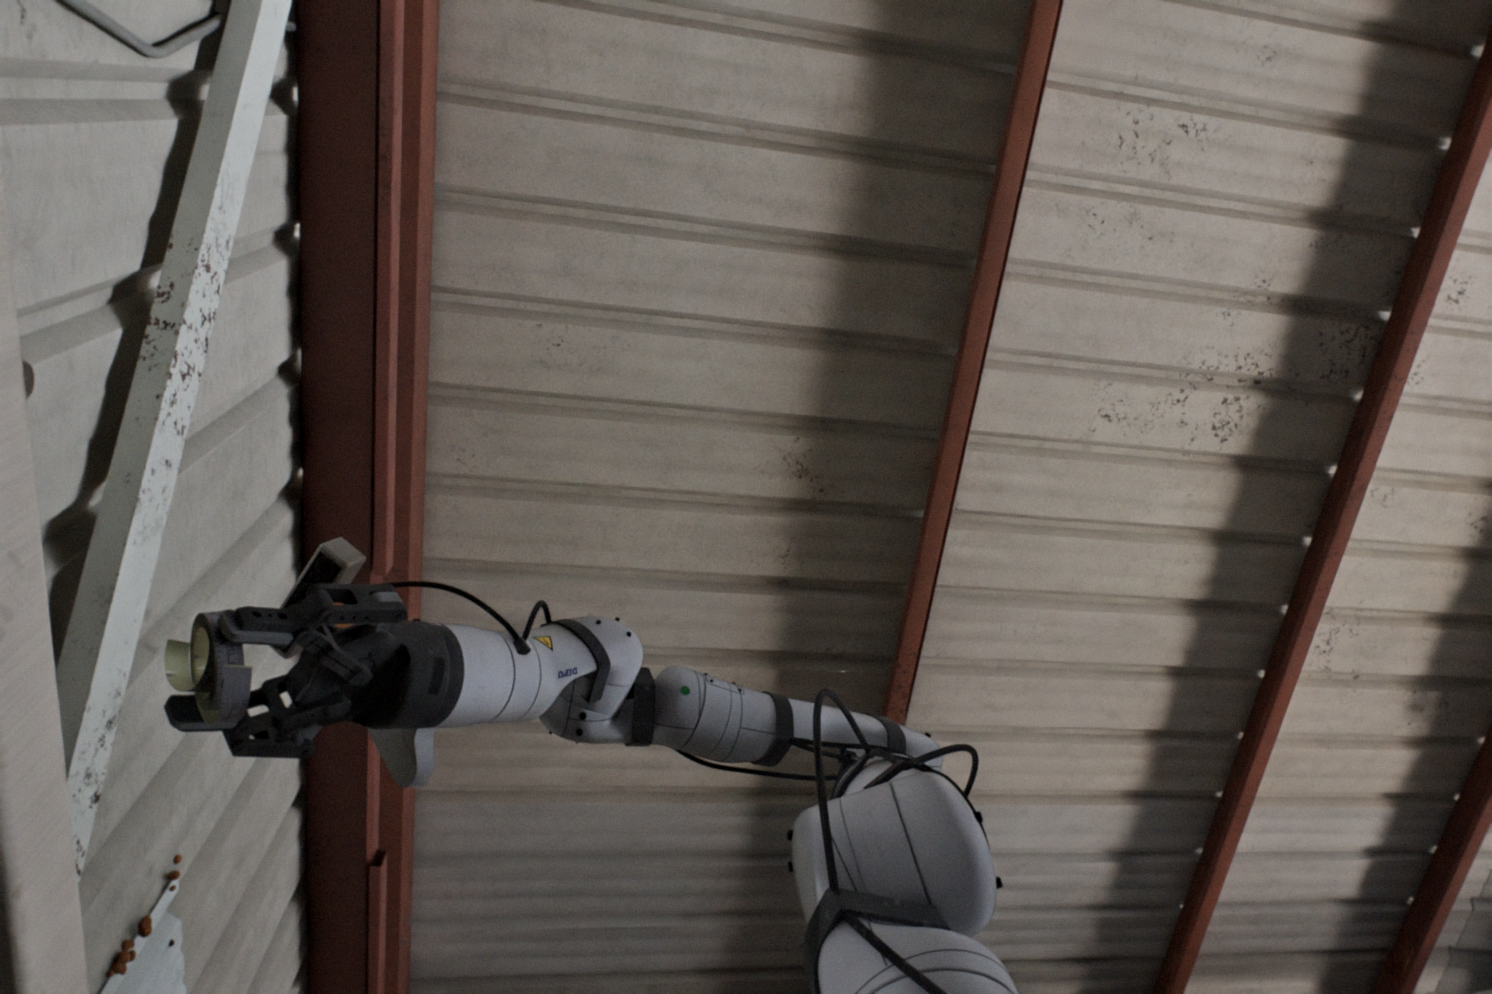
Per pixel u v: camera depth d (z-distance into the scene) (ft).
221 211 5.633
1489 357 12.840
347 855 9.682
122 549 4.927
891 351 11.480
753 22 10.037
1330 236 11.842
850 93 10.333
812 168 10.532
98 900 5.623
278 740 2.206
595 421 11.096
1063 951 15.295
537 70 9.754
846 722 3.086
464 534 11.295
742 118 10.239
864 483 11.950
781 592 12.293
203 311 5.533
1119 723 13.900
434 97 9.577
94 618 4.819
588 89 9.892
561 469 11.226
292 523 8.281
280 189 7.310
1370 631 14.096
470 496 11.160
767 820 13.453
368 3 7.200
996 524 12.540
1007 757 13.792
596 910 13.488
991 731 13.697
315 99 7.383
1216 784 14.615
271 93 7.189
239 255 6.920
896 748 3.099
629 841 13.180
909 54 10.398
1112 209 11.256
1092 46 10.606
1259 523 13.124
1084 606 13.161
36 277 4.464
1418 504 13.482
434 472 10.995
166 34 5.387
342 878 9.768
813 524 12.007
